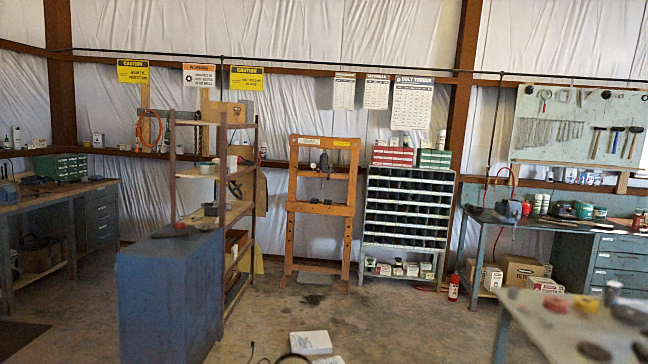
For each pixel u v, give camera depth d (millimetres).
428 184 3603
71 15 3948
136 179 4209
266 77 3914
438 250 3571
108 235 3871
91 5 3907
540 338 1468
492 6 3614
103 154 3981
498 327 1889
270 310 3112
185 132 4074
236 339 2678
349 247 3651
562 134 3498
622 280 3192
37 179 3429
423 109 3639
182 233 2246
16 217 3346
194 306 2105
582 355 1372
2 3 3330
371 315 3142
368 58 3803
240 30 3837
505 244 4017
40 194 3006
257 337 2719
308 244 4196
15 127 3432
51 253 3246
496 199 3732
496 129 3812
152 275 1946
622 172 3562
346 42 3782
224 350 2544
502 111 3776
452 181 3492
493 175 3933
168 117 3787
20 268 3022
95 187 3576
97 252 4095
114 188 3911
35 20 3677
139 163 4190
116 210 3975
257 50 3868
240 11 3801
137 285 1964
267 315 3031
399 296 3528
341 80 3651
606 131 3490
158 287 1956
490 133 3828
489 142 3845
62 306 2958
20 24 3525
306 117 3943
